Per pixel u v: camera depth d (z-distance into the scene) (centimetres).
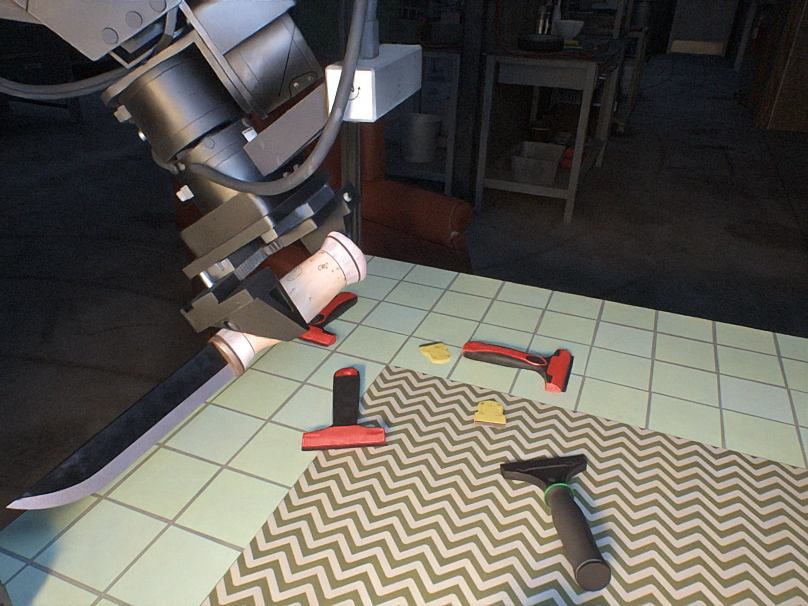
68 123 555.8
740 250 337.8
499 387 87.5
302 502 67.5
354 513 66.4
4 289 274.8
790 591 59.6
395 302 109.1
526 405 83.8
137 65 39.7
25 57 545.8
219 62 34.6
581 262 318.1
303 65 35.9
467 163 369.1
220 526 64.5
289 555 61.4
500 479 71.4
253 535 63.6
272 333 36.8
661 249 336.2
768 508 68.8
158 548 61.9
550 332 101.4
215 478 70.5
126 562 60.4
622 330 102.6
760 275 309.8
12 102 627.4
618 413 83.0
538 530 65.1
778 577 61.0
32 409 202.3
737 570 61.5
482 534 64.4
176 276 290.9
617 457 75.3
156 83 34.6
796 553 63.6
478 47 339.0
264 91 36.0
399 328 101.2
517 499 68.8
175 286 281.9
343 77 29.0
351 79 29.1
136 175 427.1
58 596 57.1
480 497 68.9
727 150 535.2
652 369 92.6
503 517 66.5
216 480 70.2
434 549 62.5
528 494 69.5
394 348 95.8
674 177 458.9
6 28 480.2
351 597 57.5
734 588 59.7
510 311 107.3
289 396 84.3
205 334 228.6
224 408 81.7
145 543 62.4
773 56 599.4
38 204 370.8
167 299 270.7
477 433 78.4
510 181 371.4
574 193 357.8
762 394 87.9
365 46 31.1
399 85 33.2
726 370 93.0
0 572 59.2
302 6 947.6
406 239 213.2
